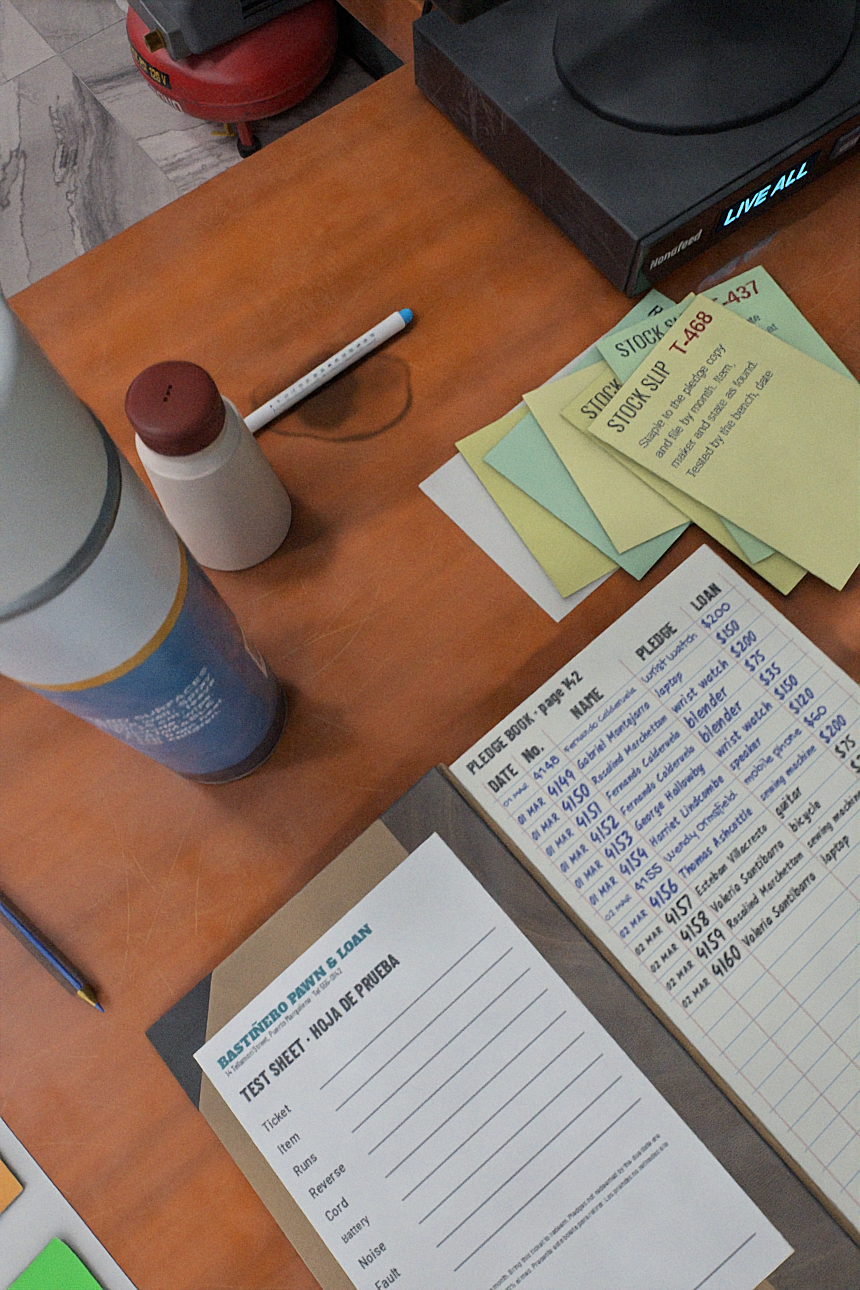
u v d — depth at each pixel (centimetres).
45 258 144.9
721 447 43.8
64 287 49.6
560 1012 33.7
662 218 44.5
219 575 43.5
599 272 49.0
